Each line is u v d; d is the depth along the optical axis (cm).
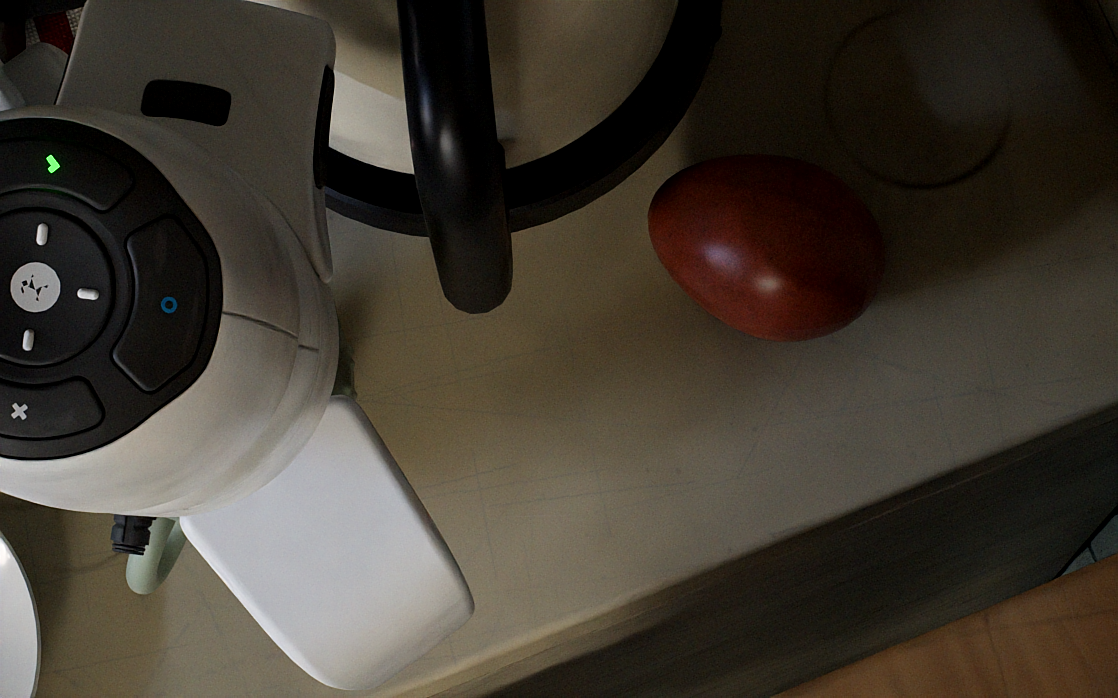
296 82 78.4
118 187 63.6
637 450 104.4
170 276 63.8
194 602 102.8
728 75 107.8
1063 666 38.9
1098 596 39.2
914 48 108.2
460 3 86.3
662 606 106.7
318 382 77.0
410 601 83.3
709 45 105.2
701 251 101.2
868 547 112.9
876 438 104.6
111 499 67.4
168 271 63.8
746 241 100.4
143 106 77.9
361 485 83.0
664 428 104.6
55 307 63.3
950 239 106.4
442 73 85.7
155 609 102.7
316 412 78.7
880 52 108.1
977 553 126.6
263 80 78.3
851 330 105.6
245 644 102.5
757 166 101.7
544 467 104.2
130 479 65.8
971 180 107.0
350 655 83.5
